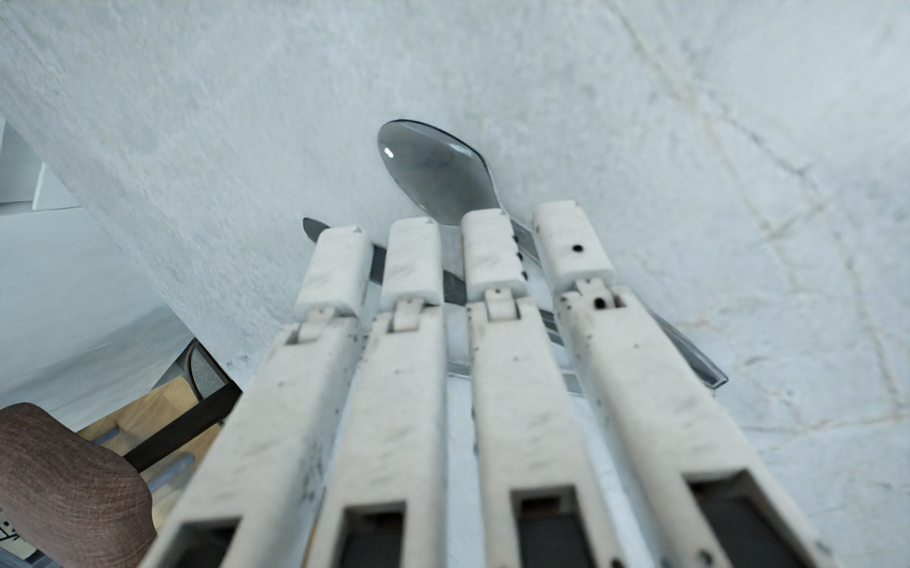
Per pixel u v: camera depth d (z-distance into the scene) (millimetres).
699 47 99
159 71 160
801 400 123
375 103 134
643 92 106
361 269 86
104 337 842
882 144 94
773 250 110
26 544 3110
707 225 114
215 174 171
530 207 129
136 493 720
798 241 107
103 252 581
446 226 142
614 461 50
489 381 53
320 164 151
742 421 133
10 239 445
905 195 96
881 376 113
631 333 58
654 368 52
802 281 111
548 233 84
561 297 71
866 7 86
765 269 113
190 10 144
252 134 156
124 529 726
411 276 77
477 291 76
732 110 101
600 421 54
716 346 126
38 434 735
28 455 709
